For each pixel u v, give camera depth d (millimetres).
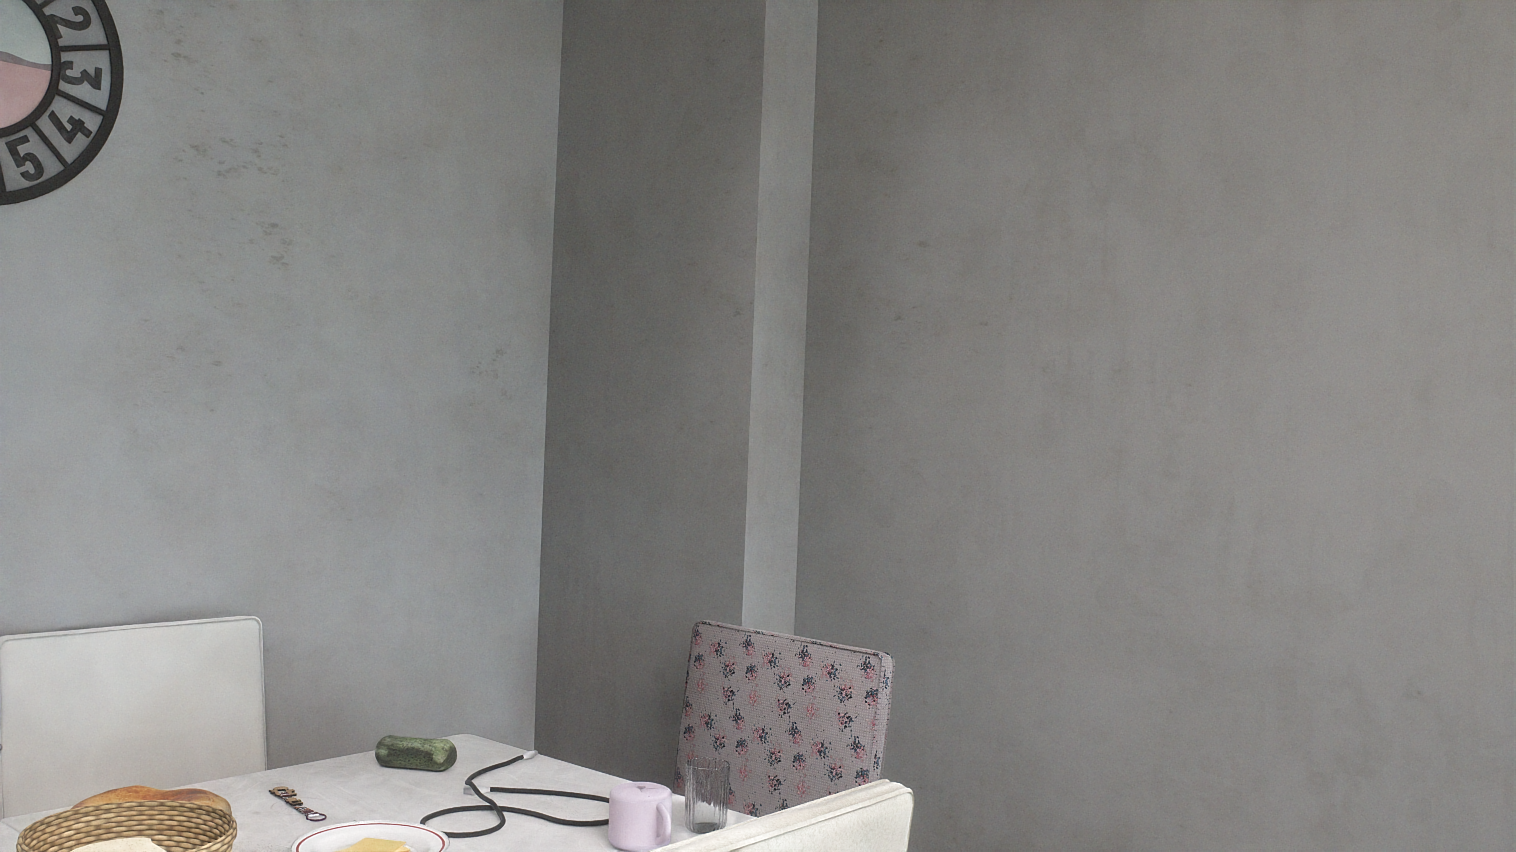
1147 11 2386
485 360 2998
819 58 2870
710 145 2827
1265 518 2229
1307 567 2181
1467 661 2018
